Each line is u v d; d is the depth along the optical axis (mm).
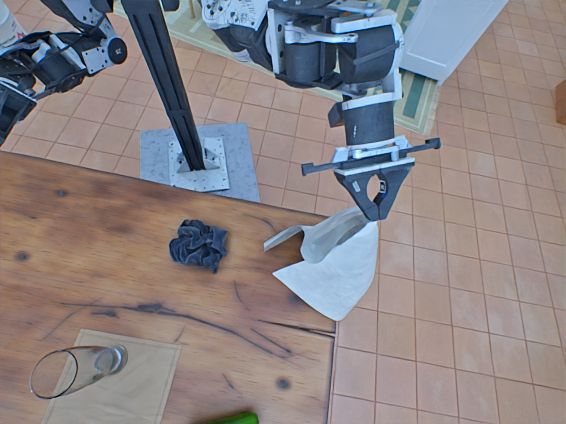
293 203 1579
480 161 1836
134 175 1553
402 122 1902
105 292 586
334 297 542
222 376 546
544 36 2481
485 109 2036
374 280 1447
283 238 655
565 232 1679
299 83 353
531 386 1317
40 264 595
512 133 1966
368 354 1304
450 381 1291
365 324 1356
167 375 537
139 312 577
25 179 668
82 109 1695
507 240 1618
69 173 684
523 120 2029
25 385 510
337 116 361
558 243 1643
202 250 623
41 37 521
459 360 1332
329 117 393
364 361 1290
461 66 2204
